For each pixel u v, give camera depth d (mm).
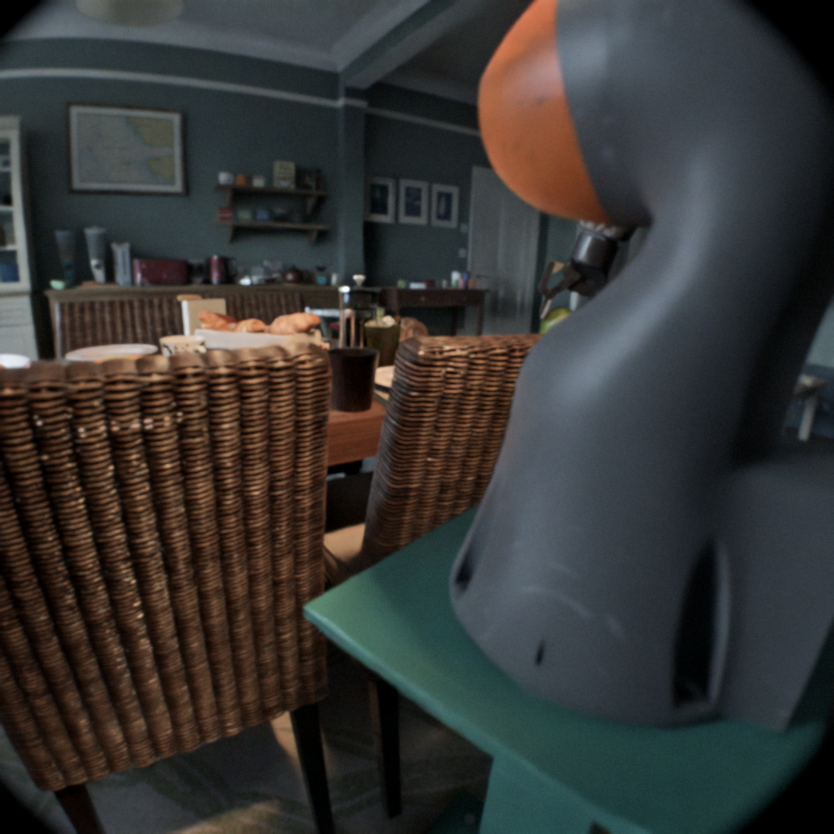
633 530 246
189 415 419
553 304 5687
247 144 3722
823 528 215
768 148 180
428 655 302
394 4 2946
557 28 226
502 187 5103
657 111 205
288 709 675
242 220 3727
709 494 236
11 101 2805
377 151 4292
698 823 184
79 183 3191
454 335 5167
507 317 5626
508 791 399
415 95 4326
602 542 254
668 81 195
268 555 552
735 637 239
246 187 3632
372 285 4618
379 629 324
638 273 240
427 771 918
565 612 264
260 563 547
